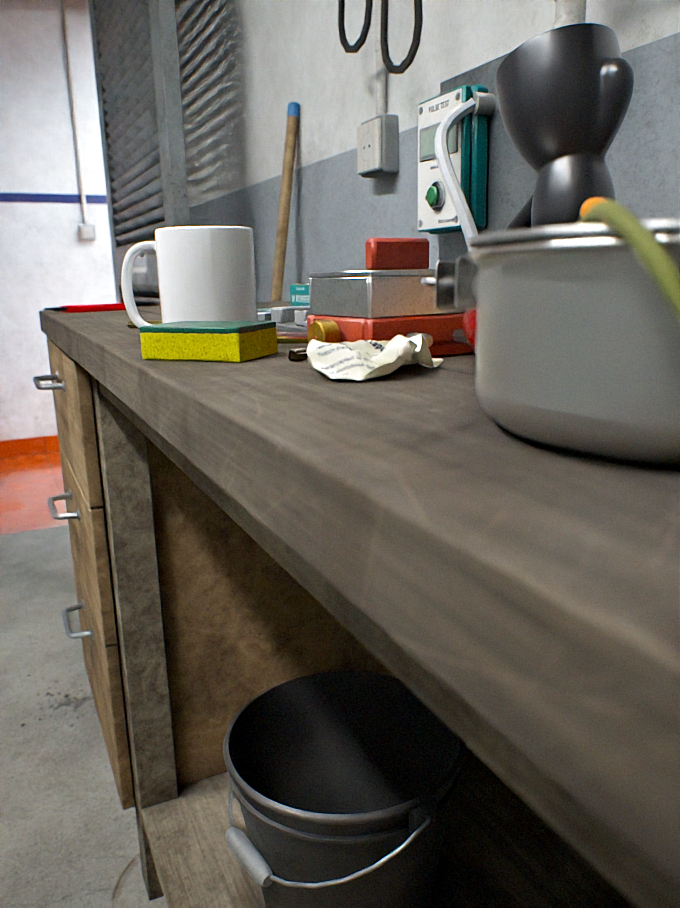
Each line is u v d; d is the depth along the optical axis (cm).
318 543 23.5
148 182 210.8
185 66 250.1
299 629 120.1
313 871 79.2
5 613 217.2
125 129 229.1
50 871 122.2
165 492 105.7
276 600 117.1
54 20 374.8
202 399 35.1
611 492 18.9
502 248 22.0
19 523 297.2
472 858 101.0
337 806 104.2
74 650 194.6
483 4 107.3
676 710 11.1
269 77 184.1
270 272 200.3
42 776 145.6
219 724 117.3
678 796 11.2
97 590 106.5
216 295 59.9
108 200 265.2
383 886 80.4
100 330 81.9
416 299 47.2
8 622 211.4
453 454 23.2
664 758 11.4
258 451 27.9
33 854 125.9
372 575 20.1
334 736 103.3
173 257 59.5
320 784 103.4
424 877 84.6
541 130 54.3
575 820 18.8
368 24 124.0
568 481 20.0
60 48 378.5
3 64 369.2
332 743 103.4
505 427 25.1
